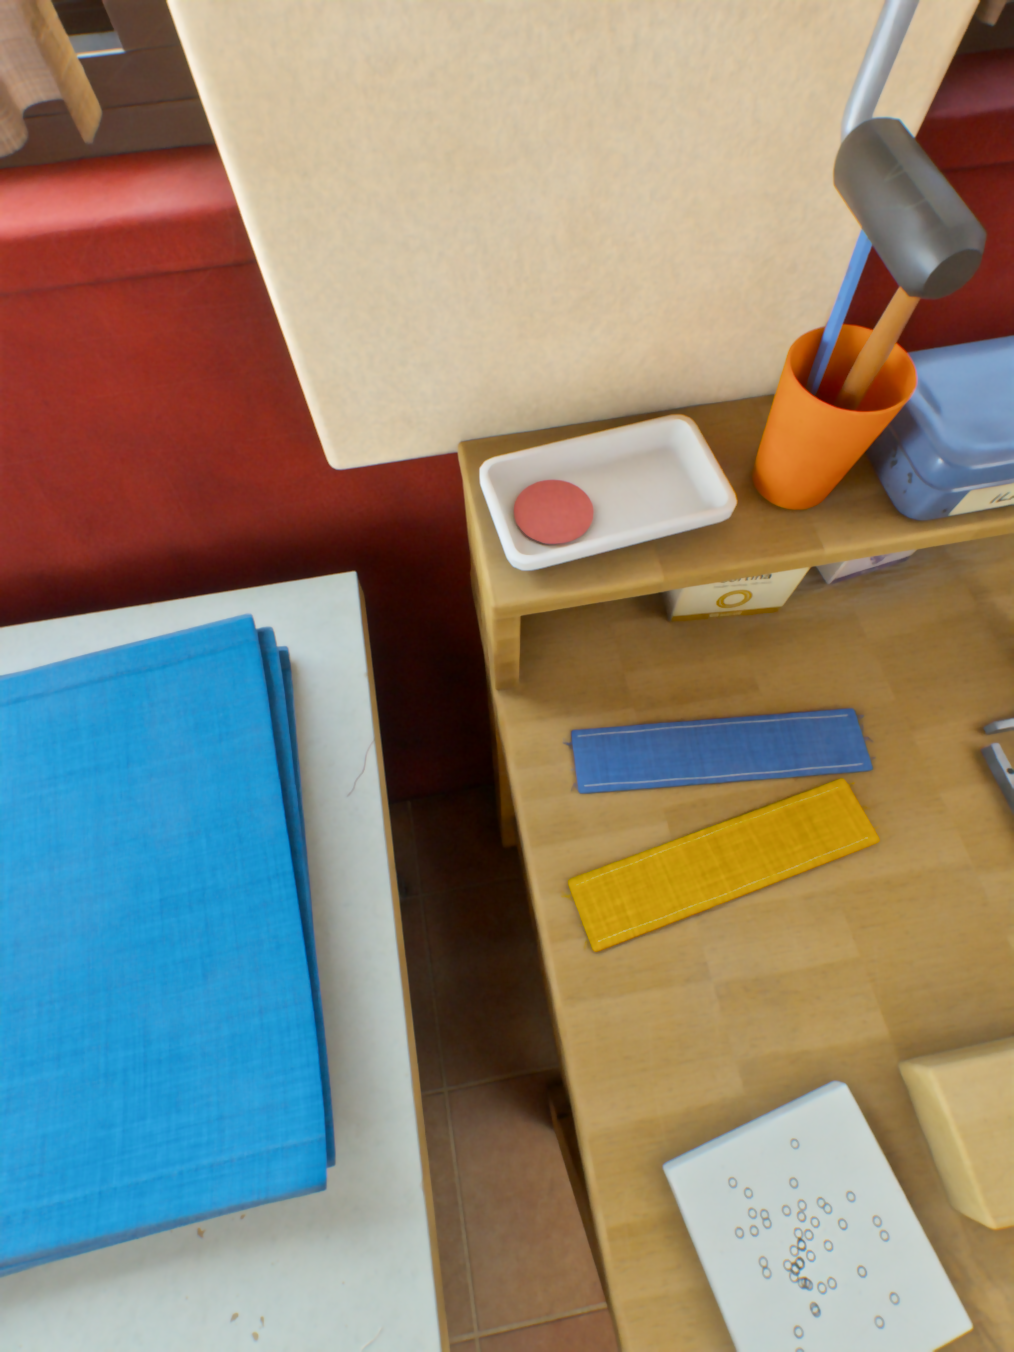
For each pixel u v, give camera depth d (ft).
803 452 1.115
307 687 1.397
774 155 0.968
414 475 1.652
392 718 2.994
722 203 1.017
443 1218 3.339
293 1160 0.958
